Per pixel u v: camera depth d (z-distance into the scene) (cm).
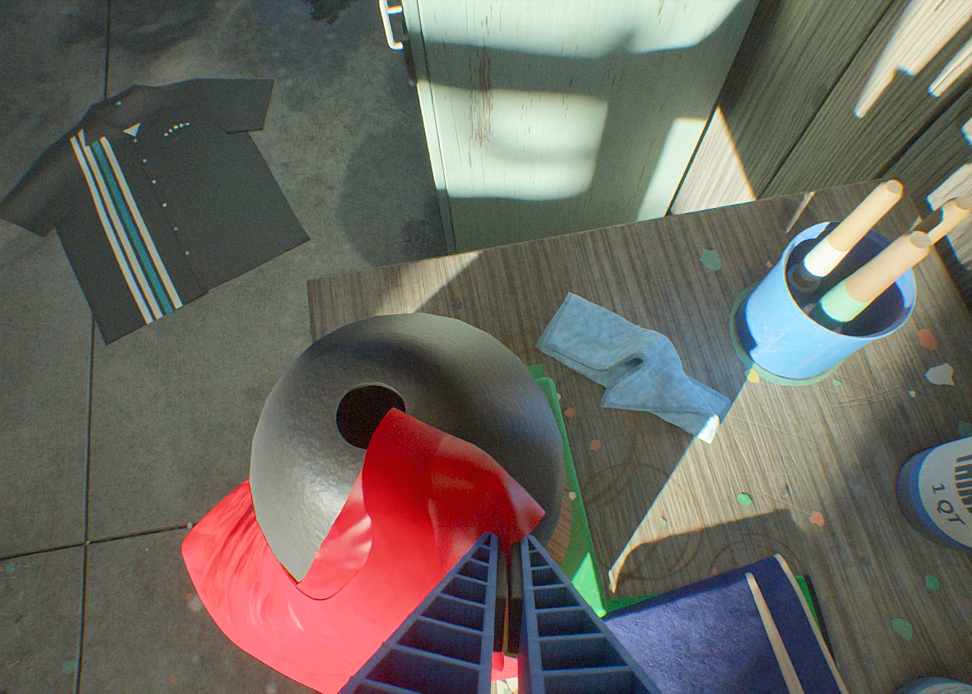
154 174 172.9
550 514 22.8
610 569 52.9
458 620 10.0
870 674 49.4
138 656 130.2
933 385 57.5
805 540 53.2
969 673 49.3
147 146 176.5
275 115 179.5
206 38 191.2
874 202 41.5
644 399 56.8
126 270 162.7
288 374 20.0
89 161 175.7
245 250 163.5
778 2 85.1
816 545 53.0
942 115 61.7
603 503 54.9
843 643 50.2
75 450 146.6
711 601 50.0
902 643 50.1
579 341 58.8
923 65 62.8
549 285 62.6
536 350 60.2
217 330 156.3
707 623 49.4
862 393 57.5
